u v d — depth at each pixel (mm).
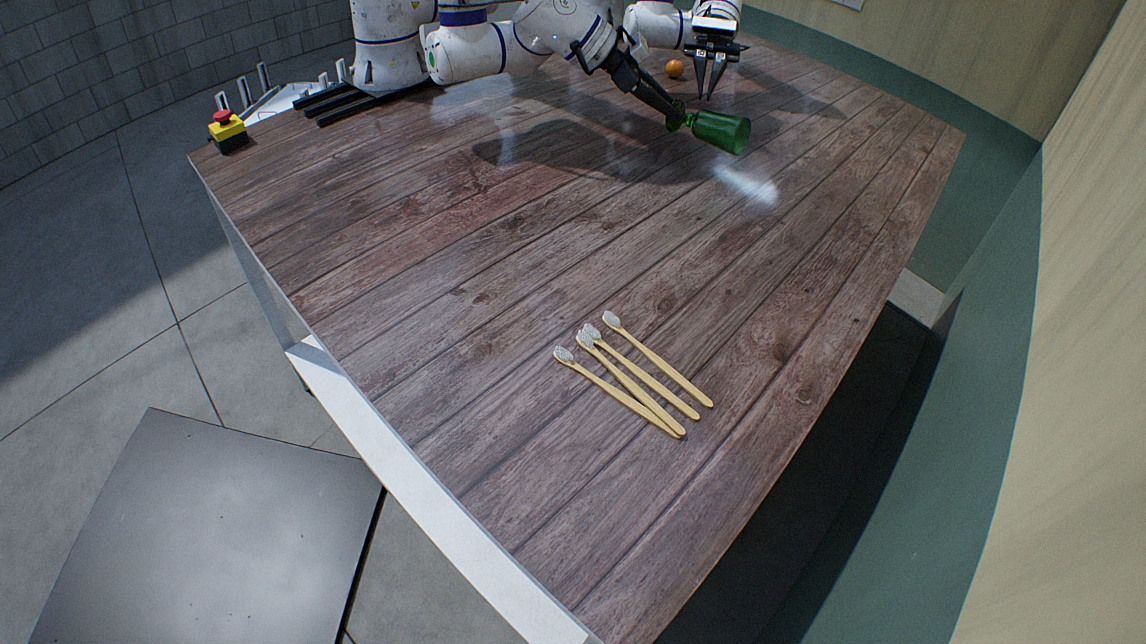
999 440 641
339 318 653
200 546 1198
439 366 614
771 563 1343
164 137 2809
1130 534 259
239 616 1094
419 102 1106
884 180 1048
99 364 1578
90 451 1339
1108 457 344
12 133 2307
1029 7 1328
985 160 1781
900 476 1065
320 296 677
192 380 1587
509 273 732
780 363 656
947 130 1374
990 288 1293
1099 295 535
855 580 855
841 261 819
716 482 537
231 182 863
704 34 948
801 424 593
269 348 1716
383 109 1077
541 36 797
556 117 1080
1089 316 540
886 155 1147
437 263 736
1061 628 273
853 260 825
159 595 1080
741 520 508
